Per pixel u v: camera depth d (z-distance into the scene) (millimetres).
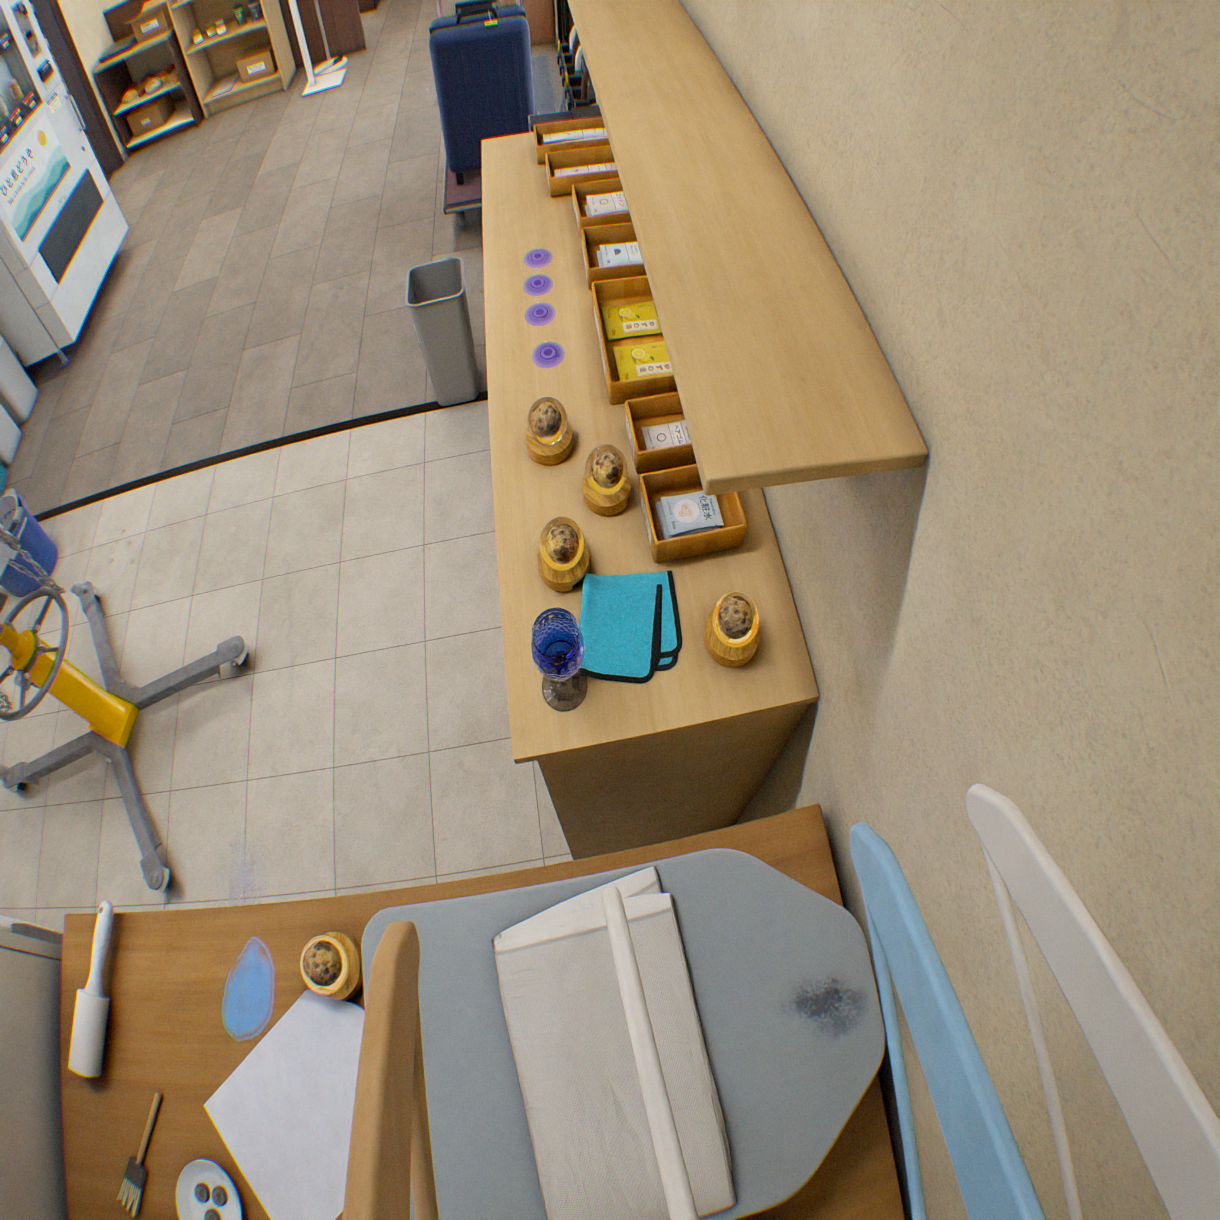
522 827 1652
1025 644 418
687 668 864
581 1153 565
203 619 1871
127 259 2787
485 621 1895
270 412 2244
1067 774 380
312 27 3565
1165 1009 283
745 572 927
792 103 640
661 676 858
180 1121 622
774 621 896
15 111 1703
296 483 2100
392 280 2563
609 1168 559
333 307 2496
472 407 2245
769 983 659
